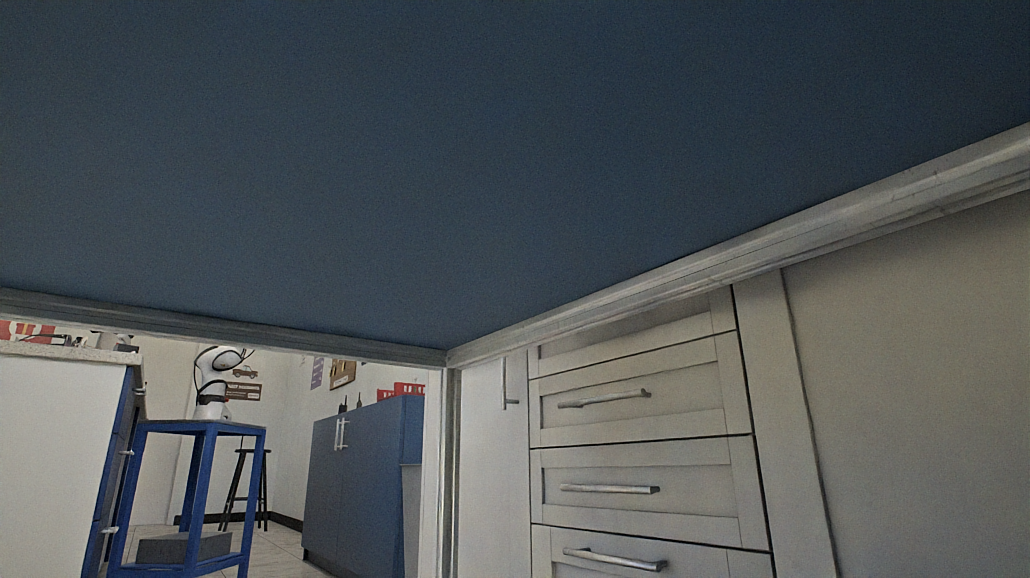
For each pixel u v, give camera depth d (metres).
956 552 0.472
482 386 1.233
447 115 0.301
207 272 0.532
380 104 0.291
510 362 1.137
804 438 0.596
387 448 2.201
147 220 0.419
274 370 6.004
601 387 0.900
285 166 0.348
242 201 0.392
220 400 2.480
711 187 0.383
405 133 0.317
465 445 1.252
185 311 0.660
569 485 0.852
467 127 0.312
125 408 1.652
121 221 0.420
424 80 0.273
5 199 0.381
